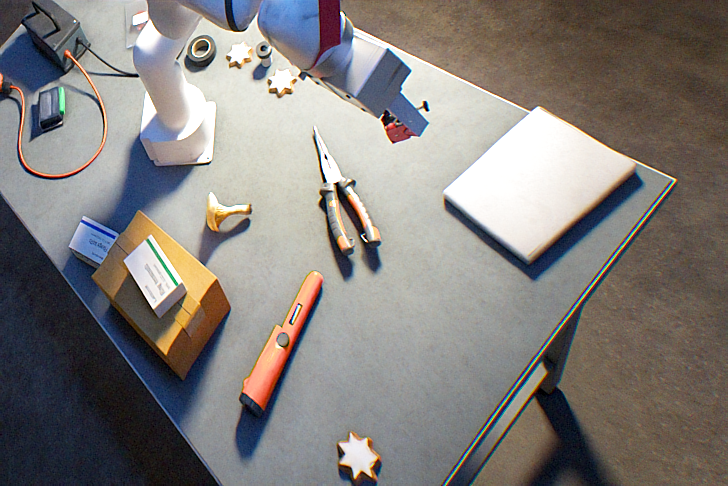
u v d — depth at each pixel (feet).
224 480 3.431
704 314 5.073
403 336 3.402
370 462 3.181
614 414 4.991
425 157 3.793
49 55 5.545
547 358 4.760
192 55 4.827
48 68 5.549
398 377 3.326
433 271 3.490
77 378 6.830
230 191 4.210
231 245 4.027
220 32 4.900
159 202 4.402
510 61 6.521
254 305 3.790
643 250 5.386
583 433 5.004
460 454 3.090
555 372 4.815
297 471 3.314
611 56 6.177
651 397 4.962
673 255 5.303
